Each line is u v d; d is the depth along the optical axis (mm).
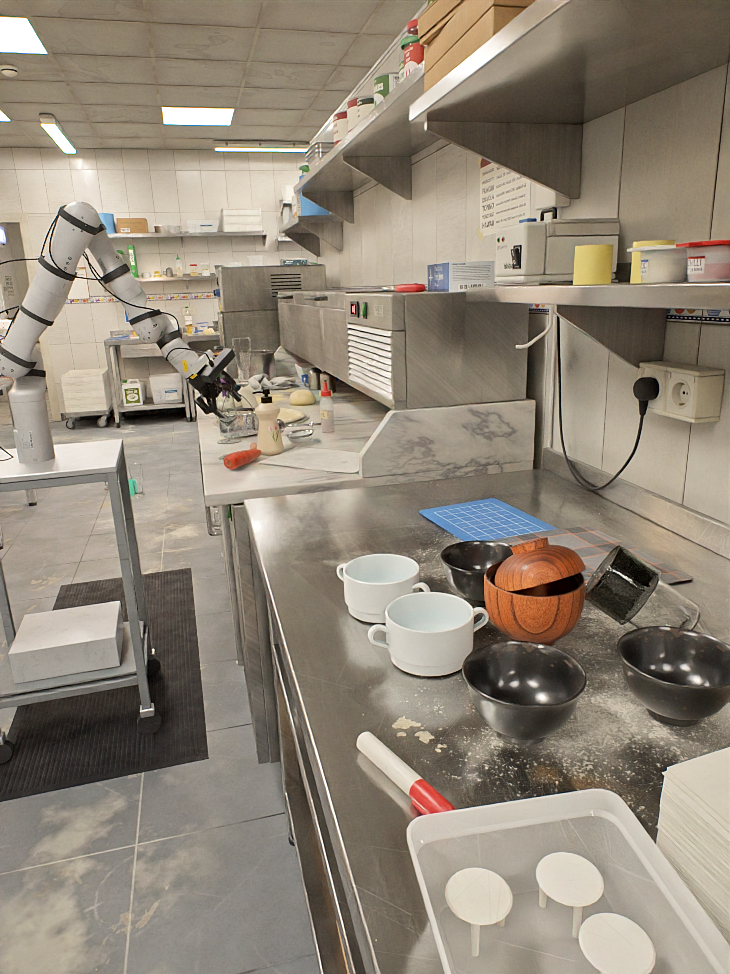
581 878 465
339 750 659
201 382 1983
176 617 2853
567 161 1400
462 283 1572
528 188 1632
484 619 823
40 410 1911
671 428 1229
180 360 1952
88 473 1844
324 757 650
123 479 2213
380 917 483
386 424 1568
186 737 2082
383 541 1192
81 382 6836
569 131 1385
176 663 2503
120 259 1841
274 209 7452
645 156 1220
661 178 1186
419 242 2422
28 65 4344
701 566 1043
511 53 938
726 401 1094
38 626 2126
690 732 666
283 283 3621
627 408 1349
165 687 2353
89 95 5042
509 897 453
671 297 830
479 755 645
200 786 1881
